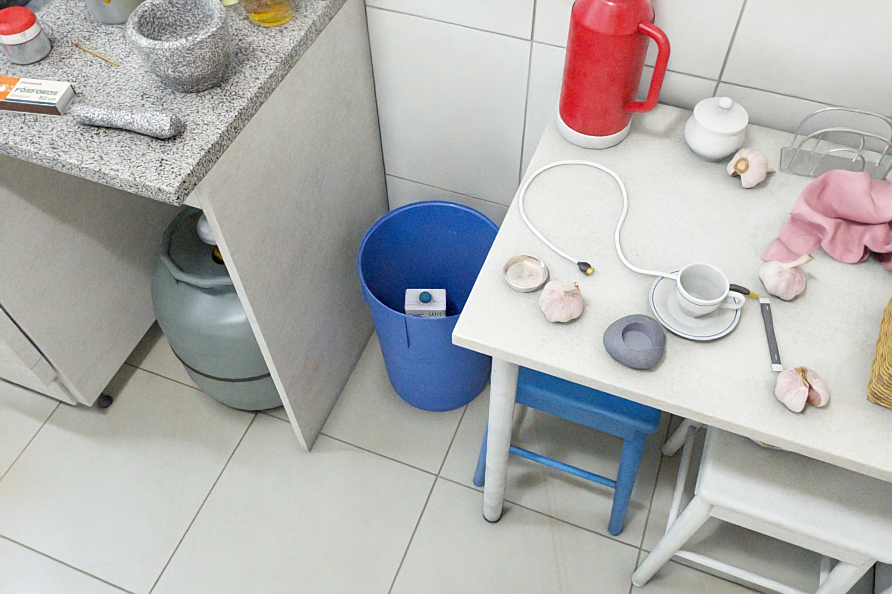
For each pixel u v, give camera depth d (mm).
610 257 1022
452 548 1537
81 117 982
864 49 1035
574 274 1005
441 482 1622
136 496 1612
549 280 1000
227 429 1703
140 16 997
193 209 1497
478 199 1567
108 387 1773
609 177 1112
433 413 1720
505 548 1535
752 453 1170
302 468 1645
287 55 1092
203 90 1039
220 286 1456
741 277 998
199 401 1747
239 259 1130
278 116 1117
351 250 1556
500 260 1021
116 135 989
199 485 1624
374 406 1733
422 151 1516
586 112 1095
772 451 1171
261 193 1135
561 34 1190
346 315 1639
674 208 1074
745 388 899
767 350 930
